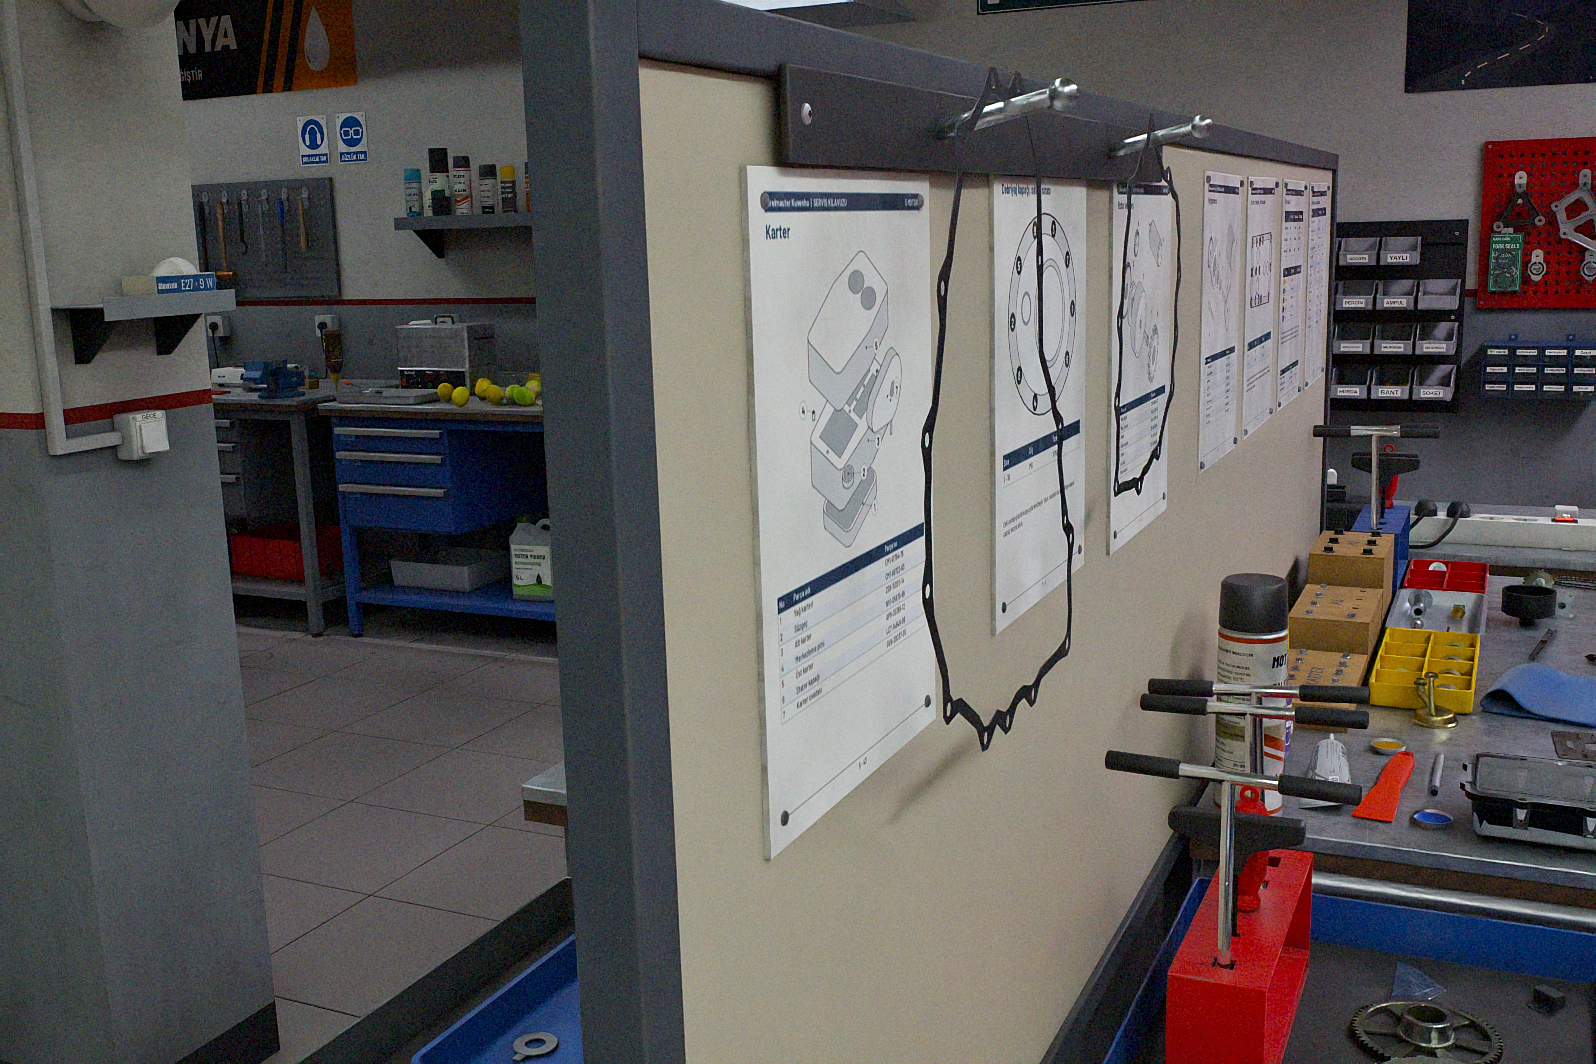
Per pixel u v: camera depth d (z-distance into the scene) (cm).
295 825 393.4
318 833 387.6
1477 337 450.5
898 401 78.4
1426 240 449.6
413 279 611.5
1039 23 487.8
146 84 244.6
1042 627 106.1
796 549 68.3
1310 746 170.8
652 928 57.9
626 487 54.4
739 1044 66.6
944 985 91.3
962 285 87.2
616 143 52.6
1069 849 116.3
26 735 244.3
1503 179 438.0
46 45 227.6
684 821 61.0
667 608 58.8
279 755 447.7
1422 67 443.0
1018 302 95.9
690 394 59.5
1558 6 425.5
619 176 52.9
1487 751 167.4
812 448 69.2
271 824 394.5
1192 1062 111.8
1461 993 129.0
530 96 52.4
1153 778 143.1
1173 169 136.3
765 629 65.9
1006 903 102.0
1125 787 132.6
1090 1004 122.8
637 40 53.6
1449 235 447.5
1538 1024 123.6
